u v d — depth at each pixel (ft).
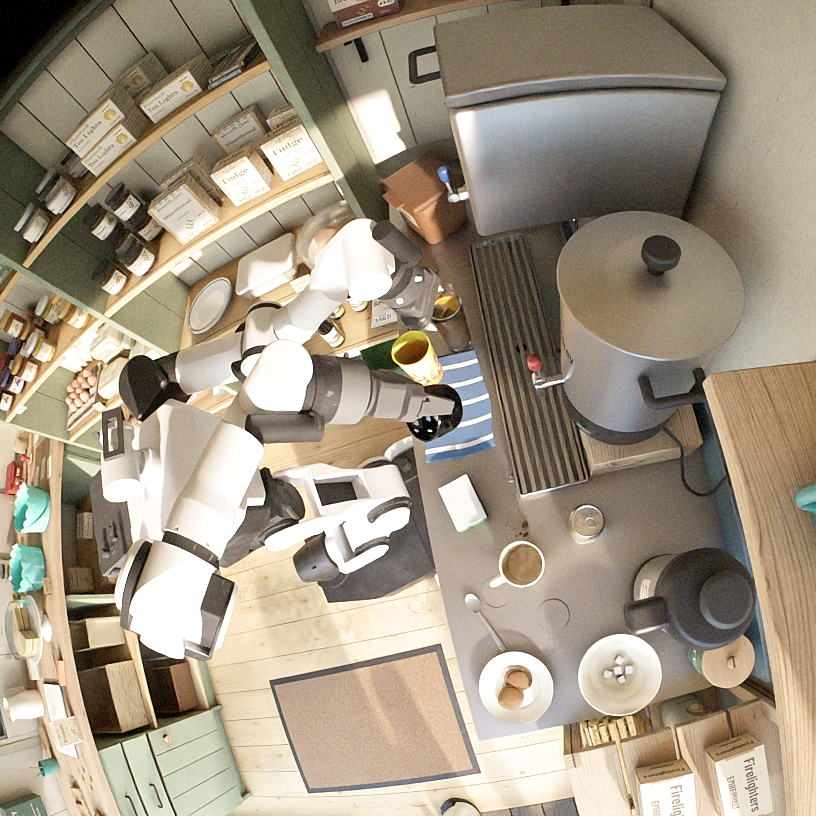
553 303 2.956
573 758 2.492
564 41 1.029
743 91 1.070
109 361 2.980
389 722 5.621
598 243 1.409
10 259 0.805
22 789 1.941
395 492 3.821
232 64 0.905
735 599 1.741
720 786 2.252
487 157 1.366
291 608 5.742
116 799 2.825
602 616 2.810
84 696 3.626
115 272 1.802
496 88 1.019
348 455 5.888
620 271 1.383
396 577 5.217
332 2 0.972
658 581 2.022
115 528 1.601
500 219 1.781
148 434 1.660
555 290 2.964
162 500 1.637
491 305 2.943
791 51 0.717
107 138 0.775
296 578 5.771
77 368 3.051
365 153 2.561
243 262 2.923
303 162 1.958
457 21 1.058
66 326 2.002
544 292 2.963
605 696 2.695
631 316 1.384
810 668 0.979
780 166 1.152
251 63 0.981
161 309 2.757
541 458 2.864
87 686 3.749
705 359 1.527
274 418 1.346
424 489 2.866
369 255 1.608
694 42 1.105
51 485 2.899
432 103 2.343
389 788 5.565
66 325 2.003
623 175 1.605
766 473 1.011
